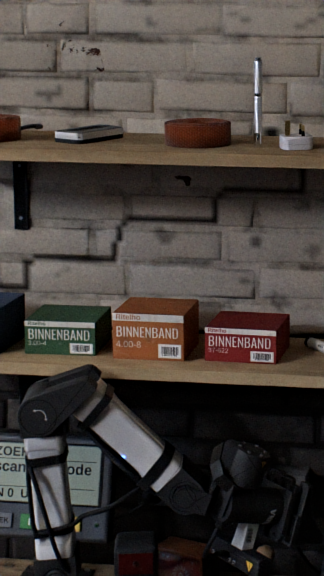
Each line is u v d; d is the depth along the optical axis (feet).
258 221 8.182
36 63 8.196
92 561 8.642
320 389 8.286
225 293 8.267
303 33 7.971
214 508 7.490
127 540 7.576
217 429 8.404
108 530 8.059
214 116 8.128
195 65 8.083
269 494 7.633
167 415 8.429
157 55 8.101
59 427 7.335
